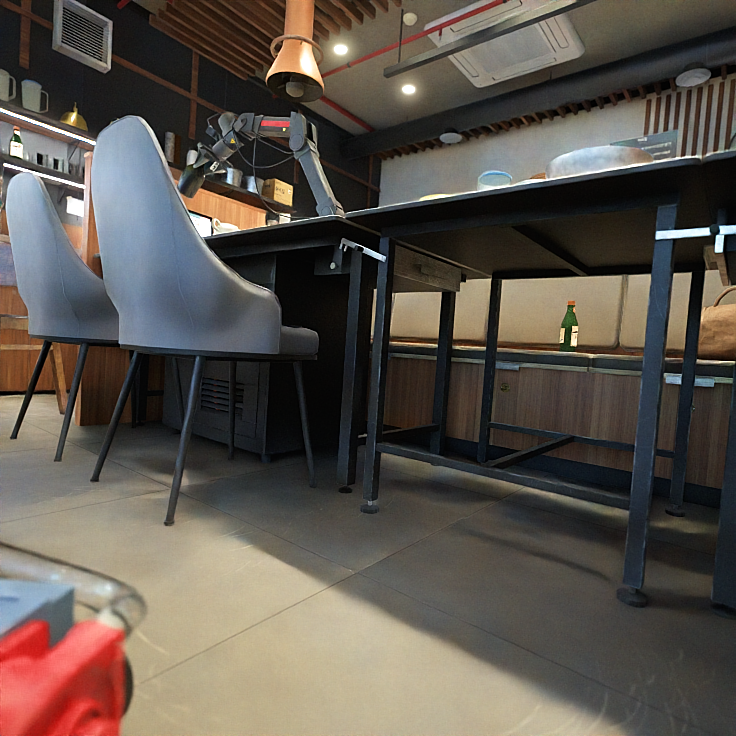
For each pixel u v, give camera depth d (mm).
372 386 1193
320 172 1531
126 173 1060
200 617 704
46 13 3188
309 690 571
